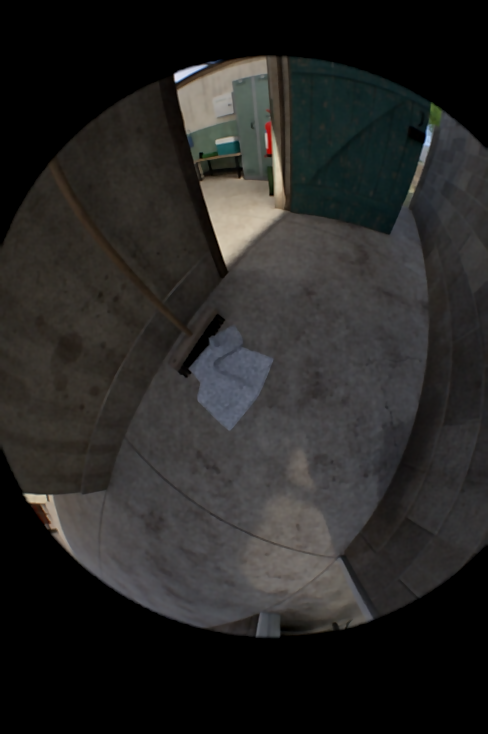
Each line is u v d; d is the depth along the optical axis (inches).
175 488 22.23
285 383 29.35
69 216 5.50
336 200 40.89
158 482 22.34
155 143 7.87
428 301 35.33
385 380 28.51
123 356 22.53
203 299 36.42
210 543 17.43
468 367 16.00
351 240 43.85
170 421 27.16
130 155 6.72
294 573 13.81
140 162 8.73
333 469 23.41
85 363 15.49
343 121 15.42
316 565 14.59
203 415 27.64
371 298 35.41
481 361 13.27
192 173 16.15
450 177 16.67
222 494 22.22
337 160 28.36
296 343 31.99
